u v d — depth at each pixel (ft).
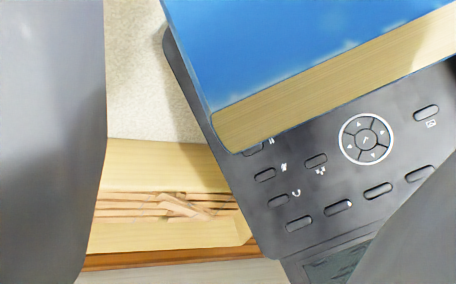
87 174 0.248
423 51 0.294
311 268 0.953
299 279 0.953
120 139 1.241
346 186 0.907
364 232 0.916
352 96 0.307
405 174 0.885
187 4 0.316
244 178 0.942
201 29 0.301
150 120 1.222
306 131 0.907
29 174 0.166
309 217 0.923
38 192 0.179
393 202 0.895
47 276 0.229
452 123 0.857
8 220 0.167
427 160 0.873
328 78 0.281
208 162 1.318
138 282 1.610
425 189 0.254
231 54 0.284
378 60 0.284
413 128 0.870
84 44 0.196
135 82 1.095
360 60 0.277
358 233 0.918
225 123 0.281
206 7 0.310
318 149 0.907
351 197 0.908
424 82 0.856
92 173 0.265
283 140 0.918
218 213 1.566
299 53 0.271
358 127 0.882
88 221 0.274
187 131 1.300
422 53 0.295
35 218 0.187
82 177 0.234
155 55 1.042
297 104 0.292
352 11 0.276
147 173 1.206
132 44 1.000
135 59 1.037
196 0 0.316
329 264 0.945
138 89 1.117
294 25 0.282
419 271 0.179
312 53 0.269
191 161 1.294
